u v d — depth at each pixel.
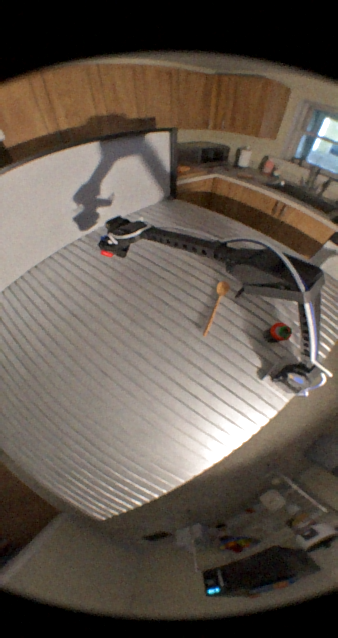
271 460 1.218
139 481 0.529
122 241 0.529
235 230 0.871
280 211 1.068
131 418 0.610
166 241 0.428
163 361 0.670
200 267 0.789
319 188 0.940
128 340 0.694
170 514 1.045
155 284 0.777
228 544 0.508
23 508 0.951
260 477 1.165
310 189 0.970
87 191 0.618
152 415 0.613
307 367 0.444
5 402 0.615
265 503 0.851
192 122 0.570
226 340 0.691
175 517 1.030
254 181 0.993
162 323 0.712
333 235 0.954
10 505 0.940
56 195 0.542
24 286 0.779
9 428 0.580
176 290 0.754
